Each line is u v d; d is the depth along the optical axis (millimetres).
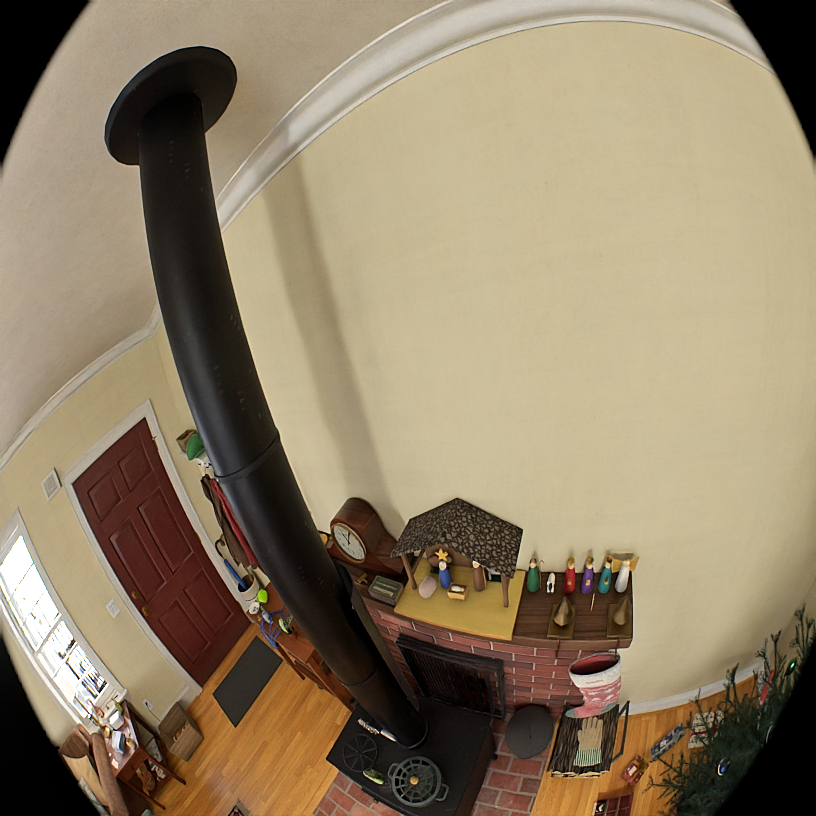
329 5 304
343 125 645
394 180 655
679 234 390
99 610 1094
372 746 933
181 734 1159
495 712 1406
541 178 510
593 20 280
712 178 285
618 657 552
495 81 460
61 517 940
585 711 712
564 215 517
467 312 704
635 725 884
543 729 1055
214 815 732
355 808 1036
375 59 500
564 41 345
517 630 749
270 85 465
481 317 692
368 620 683
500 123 499
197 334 396
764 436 348
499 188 560
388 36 444
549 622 713
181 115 297
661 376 516
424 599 946
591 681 591
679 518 578
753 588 413
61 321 529
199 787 906
